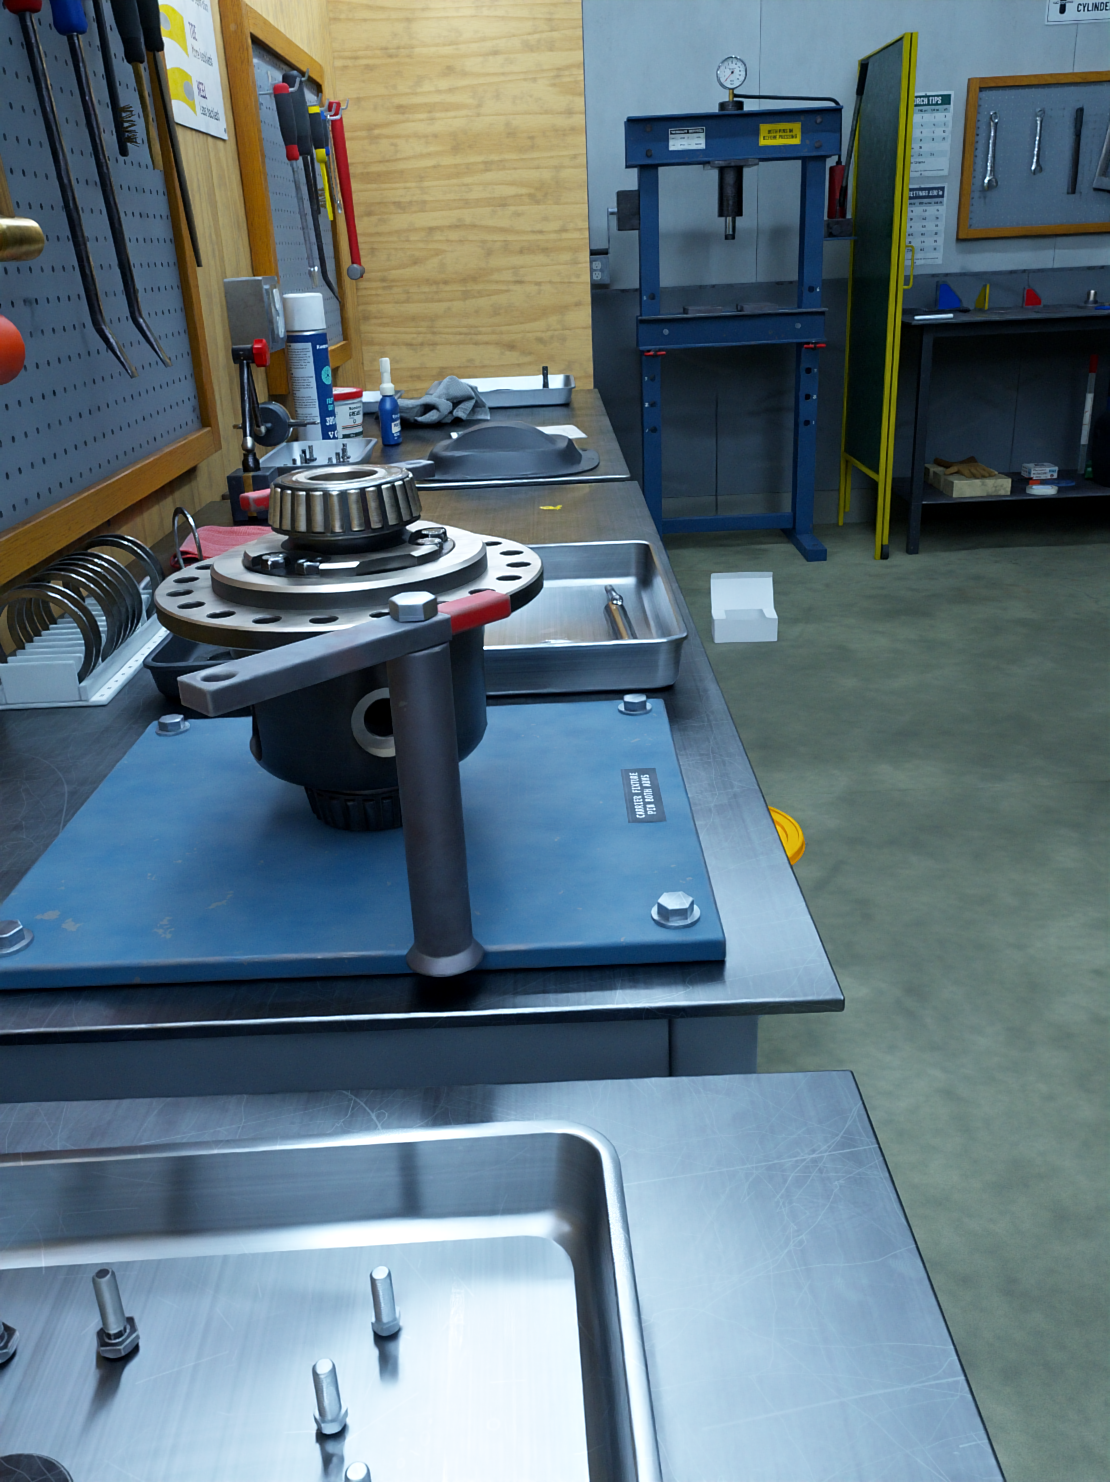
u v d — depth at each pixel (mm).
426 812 478
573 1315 350
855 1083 445
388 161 2824
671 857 589
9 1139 438
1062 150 4784
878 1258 368
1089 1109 1747
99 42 1115
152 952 530
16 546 950
